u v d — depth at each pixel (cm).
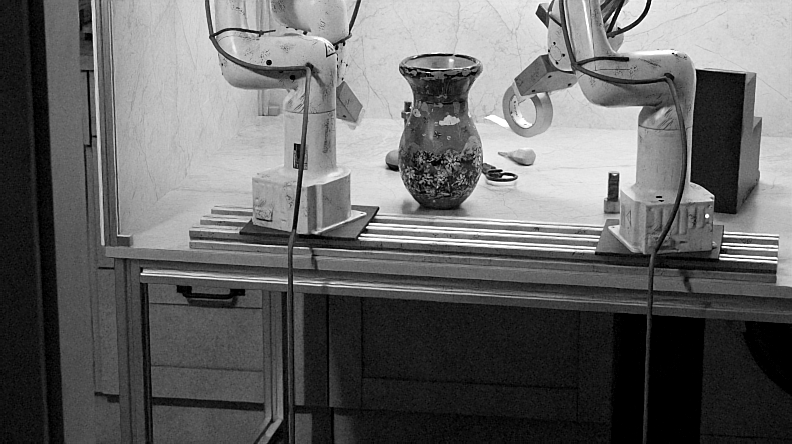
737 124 324.9
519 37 384.3
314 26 320.4
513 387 426.8
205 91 360.0
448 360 428.1
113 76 305.1
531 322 423.1
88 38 436.8
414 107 328.0
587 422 431.2
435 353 428.1
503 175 350.6
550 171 355.2
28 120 189.0
